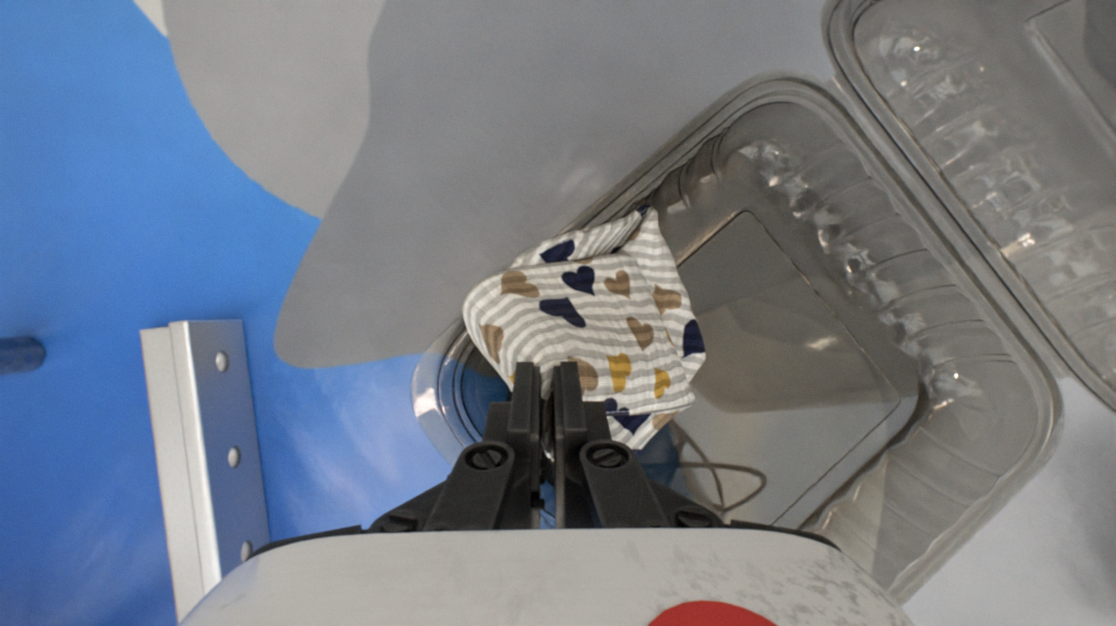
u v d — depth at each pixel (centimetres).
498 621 6.1
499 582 6.7
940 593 26.3
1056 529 26.9
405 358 23.6
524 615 6.2
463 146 23.8
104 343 22.4
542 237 24.2
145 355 21.9
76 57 22.2
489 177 24.0
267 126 23.0
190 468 19.0
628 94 24.6
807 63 25.4
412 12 23.6
